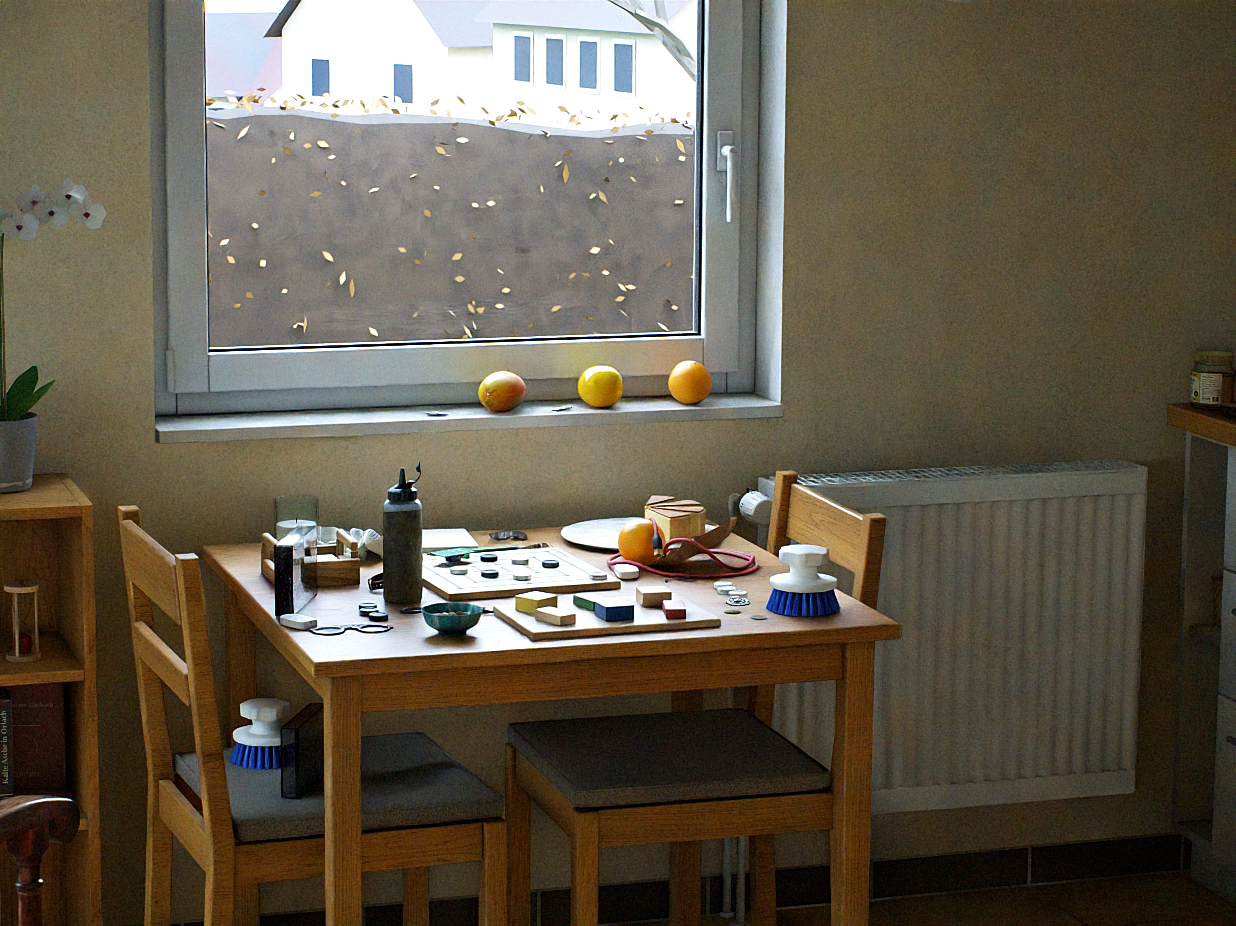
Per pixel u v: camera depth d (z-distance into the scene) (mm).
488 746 5392
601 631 4464
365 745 4909
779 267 5427
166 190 5170
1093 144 5555
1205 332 5685
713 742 4932
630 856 5507
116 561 5139
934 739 5508
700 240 5483
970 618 5485
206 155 5193
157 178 5178
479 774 5395
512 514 5336
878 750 5473
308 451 5208
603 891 5495
